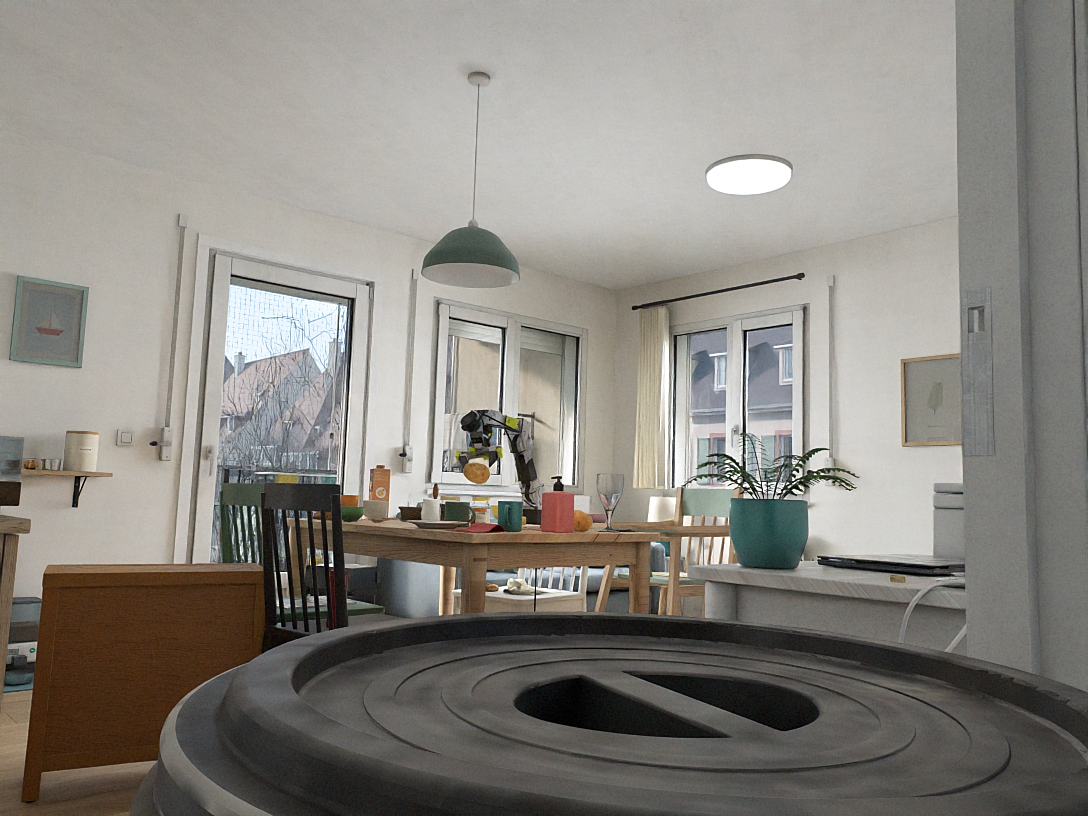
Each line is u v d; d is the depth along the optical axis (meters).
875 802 0.295
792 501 1.462
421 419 5.593
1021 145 0.961
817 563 1.665
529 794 0.289
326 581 2.443
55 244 4.268
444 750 0.383
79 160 4.362
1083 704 0.463
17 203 4.173
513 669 0.567
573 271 6.338
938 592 1.172
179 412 4.603
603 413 6.688
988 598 0.940
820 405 5.438
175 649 2.588
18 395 4.126
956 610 1.192
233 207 4.863
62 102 3.835
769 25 3.035
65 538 4.218
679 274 6.329
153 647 2.562
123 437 4.406
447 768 0.311
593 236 5.489
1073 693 0.489
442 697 0.479
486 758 0.374
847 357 5.332
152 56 3.398
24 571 4.099
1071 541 0.899
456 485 5.747
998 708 0.519
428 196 4.857
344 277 5.296
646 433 6.283
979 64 1.003
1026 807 0.298
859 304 5.307
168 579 2.587
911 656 0.607
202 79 3.571
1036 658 0.902
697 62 3.300
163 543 4.511
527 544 2.727
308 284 5.112
